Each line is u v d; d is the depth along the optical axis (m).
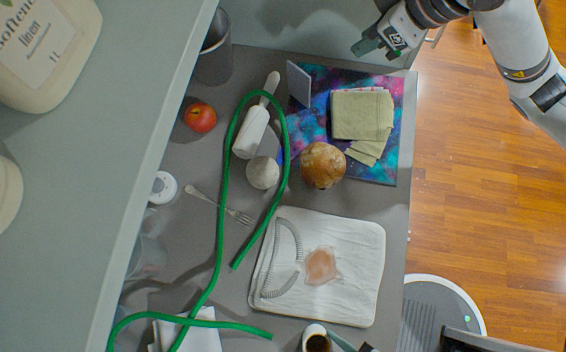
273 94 0.760
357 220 0.645
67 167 0.231
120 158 0.233
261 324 0.595
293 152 0.708
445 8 0.325
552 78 0.458
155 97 0.250
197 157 0.707
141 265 0.630
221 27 0.701
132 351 0.575
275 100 0.702
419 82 1.853
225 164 0.689
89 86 0.255
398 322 0.596
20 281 0.203
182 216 0.663
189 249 0.641
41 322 0.194
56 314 0.196
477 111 1.791
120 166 0.231
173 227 0.656
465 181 1.653
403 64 0.776
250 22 0.735
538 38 0.364
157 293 0.612
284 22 0.717
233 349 0.580
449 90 1.836
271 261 0.619
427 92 1.831
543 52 0.389
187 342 0.525
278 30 0.745
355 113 0.721
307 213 0.650
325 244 0.631
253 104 0.751
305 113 0.740
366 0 0.621
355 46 0.470
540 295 1.457
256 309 0.600
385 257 0.636
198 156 0.708
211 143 0.718
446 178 1.658
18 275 0.204
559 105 0.456
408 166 0.700
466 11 0.335
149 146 0.237
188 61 0.275
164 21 0.277
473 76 1.871
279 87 0.767
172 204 0.672
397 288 0.617
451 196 1.626
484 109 1.796
